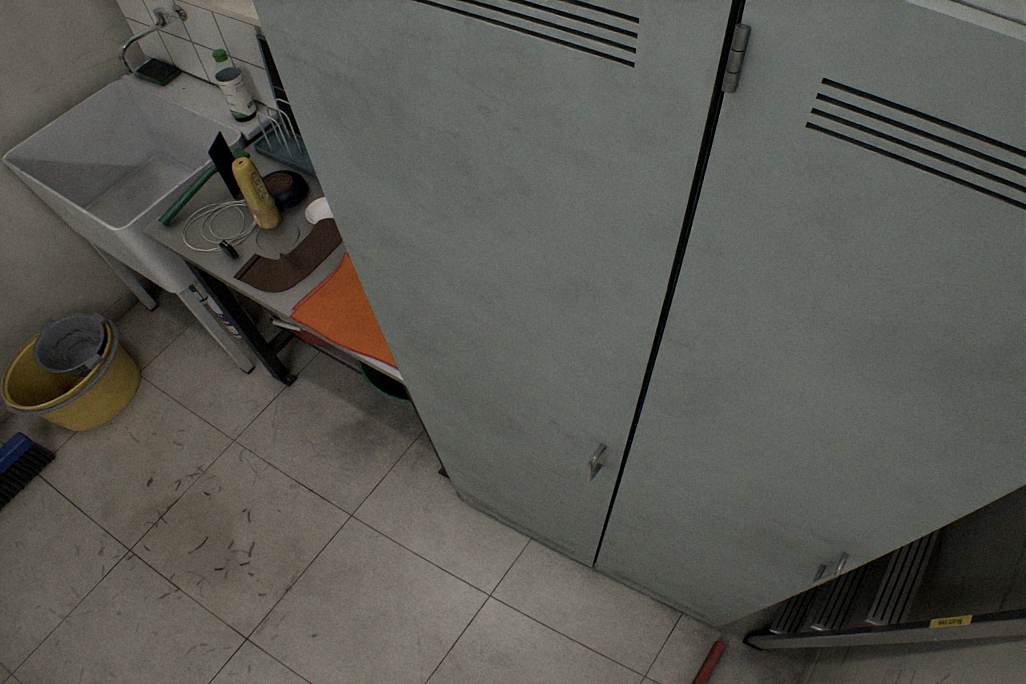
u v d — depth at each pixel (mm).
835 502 772
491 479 1510
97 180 1957
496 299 789
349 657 1673
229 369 2222
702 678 1620
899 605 1155
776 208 471
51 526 1849
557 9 433
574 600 1791
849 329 528
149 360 2230
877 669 1254
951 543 1293
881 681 1201
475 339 911
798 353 585
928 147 374
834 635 1263
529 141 548
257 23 1224
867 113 383
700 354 664
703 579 1339
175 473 1982
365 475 2010
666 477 967
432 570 1835
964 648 991
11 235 1840
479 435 1267
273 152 1695
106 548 1820
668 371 721
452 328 922
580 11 425
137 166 2062
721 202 494
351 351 1347
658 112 459
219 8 1248
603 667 1676
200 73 1850
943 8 316
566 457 1114
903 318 488
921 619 1209
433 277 829
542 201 601
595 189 553
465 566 1846
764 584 1169
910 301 471
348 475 2008
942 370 508
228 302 1807
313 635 1704
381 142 657
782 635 1504
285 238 1524
